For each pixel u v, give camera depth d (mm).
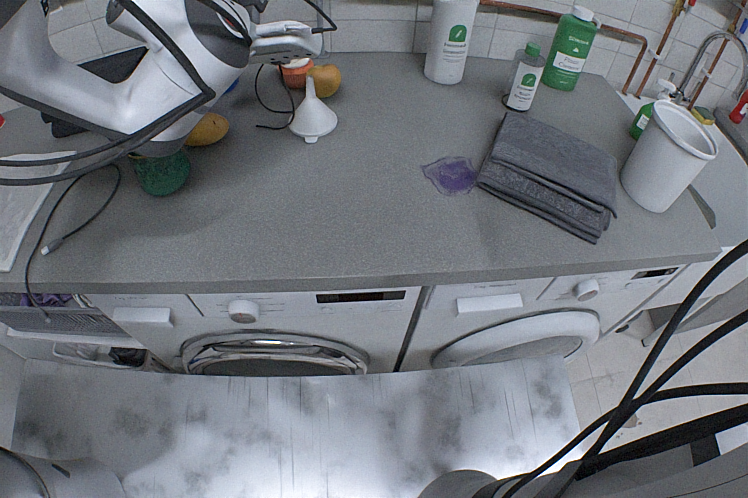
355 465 445
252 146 635
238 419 471
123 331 809
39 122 716
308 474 435
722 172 921
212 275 486
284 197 568
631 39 792
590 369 1307
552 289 633
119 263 489
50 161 215
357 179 593
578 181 547
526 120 633
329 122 651
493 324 780
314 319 662
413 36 831
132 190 573
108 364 947
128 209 548
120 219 536
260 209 553
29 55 184
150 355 1005
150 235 520
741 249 108
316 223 541
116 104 307
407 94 740
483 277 524
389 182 592
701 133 500
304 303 599
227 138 648
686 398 1198
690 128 521
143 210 548
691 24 708
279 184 583
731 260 115
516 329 725
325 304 606
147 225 531
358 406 492
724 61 785
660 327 1246
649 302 766
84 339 835
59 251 495
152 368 1013
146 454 426
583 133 708
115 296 550
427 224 547
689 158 465
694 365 1284
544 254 523
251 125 670
